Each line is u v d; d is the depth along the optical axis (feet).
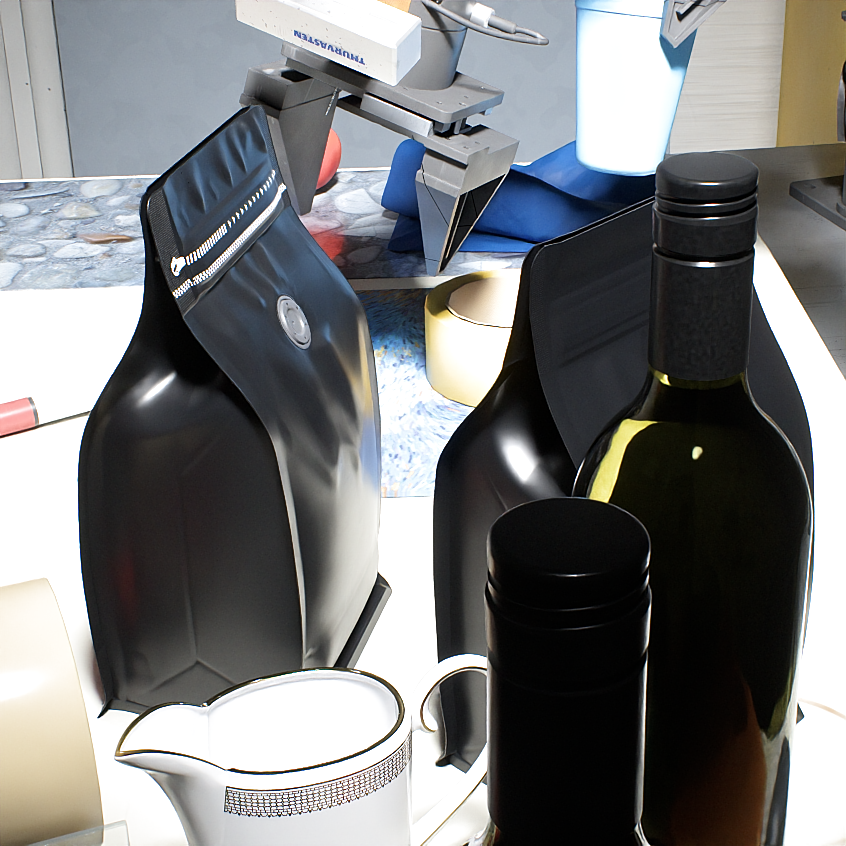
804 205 4.935
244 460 2.202
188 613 2.336
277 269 2.349
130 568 2.333
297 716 2.041
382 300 3.770
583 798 1.020
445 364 3.286
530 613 0.971
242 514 2.242
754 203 1.585
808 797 2.249
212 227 2.212
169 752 1.837
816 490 2.983
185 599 2.325
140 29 7.715
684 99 8.701
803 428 2.213
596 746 1.005
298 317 2.339
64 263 4.047
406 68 2.633
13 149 8.105
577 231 1.928
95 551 2.351
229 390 2.169
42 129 8.065
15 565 2.826
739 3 8.491
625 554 0.970
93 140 7.937
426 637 2.606
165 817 2.246
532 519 1.009
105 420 2.241
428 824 2.046
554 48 7.806
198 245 2.166
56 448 3.200
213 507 2.243
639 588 0.979
